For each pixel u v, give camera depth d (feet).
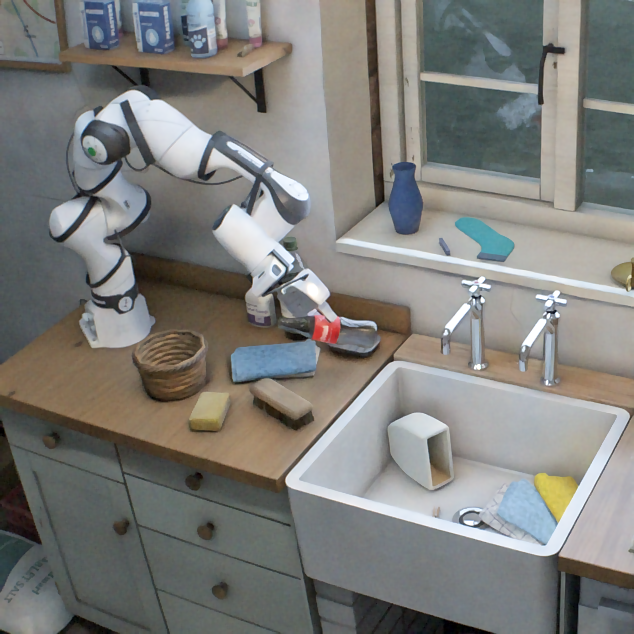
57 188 9.338
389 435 8.387
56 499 8.535
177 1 7.893
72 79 8.630
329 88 7.962
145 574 8.549
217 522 7.821
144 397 7.829
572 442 8.181
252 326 8.756
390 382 8.297
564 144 8.390
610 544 6.670
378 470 8.365
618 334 8.131
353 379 8.140
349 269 8.658
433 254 8.357
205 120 8.379
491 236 8.618
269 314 8.673
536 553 6.627
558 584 6.842
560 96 8.195
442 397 8.384
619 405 7.991
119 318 8.327
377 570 7.213
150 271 9.340
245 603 8.232
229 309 8.982
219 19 7.528
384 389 8.216
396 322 8.682
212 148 7.080
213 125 8.379
